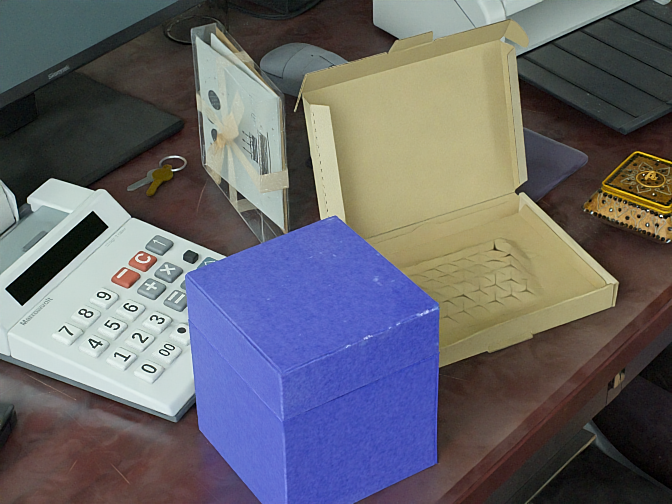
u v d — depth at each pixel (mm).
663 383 1535
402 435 1214
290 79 1705
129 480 1250
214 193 1570
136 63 1781
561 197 1552
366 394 1166
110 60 1788
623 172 1508
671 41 1760
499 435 1282
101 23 1580
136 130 1644
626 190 1483
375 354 1149
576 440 1407
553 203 1544
